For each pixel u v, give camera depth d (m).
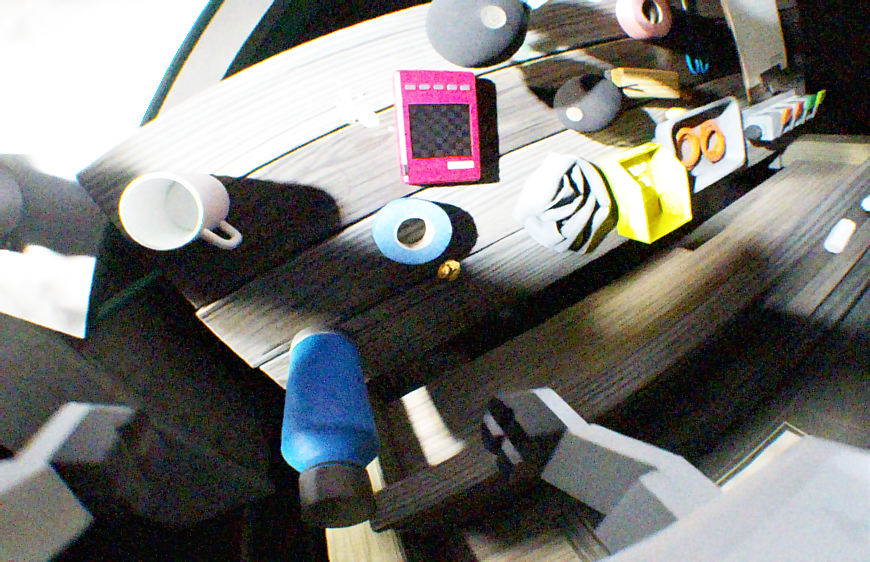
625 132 0.471
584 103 0.356
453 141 0.378
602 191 0.465
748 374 0.319
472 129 0.377
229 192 0.338
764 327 0.353
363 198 0.395
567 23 0.370
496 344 1.632
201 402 0.899
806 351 0.285
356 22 0.882
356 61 0.322
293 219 0.377
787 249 0.314
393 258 0.408
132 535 1.404
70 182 0.333
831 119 1.984
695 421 0.307
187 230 0.326
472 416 0.447
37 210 0.326
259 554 1.828
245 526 1.107
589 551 0.227
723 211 0.617
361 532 0.283
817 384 0.256
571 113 0.375
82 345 0.598
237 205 0.347
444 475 0.266
